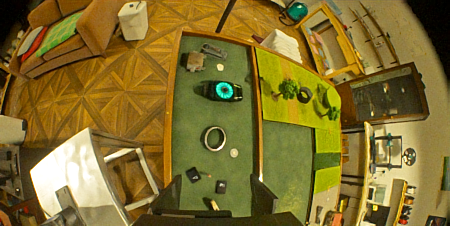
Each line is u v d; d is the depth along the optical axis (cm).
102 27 52.7
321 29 149.9
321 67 151.3
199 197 38.0
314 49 150.1
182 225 6.7
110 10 49.2
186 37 36.6
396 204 62.3
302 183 50.8
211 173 39.1
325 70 156.1
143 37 92.5
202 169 38.4
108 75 88.3
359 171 134.3
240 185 41.9
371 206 104.0
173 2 102.4
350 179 149.2
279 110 44.5
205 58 38.7
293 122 46.5
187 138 37.2
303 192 51.2
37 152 44.5
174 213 8.4
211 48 37.6
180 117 36.6
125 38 85.2
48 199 20.5
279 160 46.6
